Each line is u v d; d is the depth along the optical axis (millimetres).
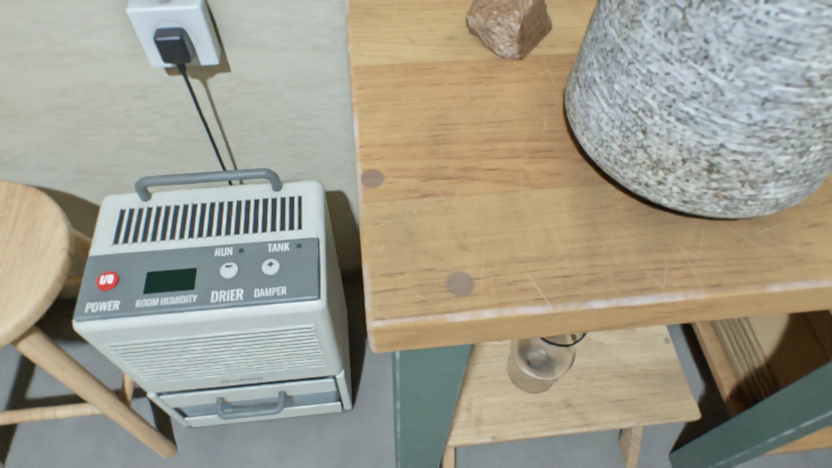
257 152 905
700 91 229
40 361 771
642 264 282
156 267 713
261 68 770
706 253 286
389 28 382
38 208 796
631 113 259
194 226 757
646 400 860
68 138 836
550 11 396
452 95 347
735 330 944
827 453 1063
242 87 793
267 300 690
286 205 777
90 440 1052
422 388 419
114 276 700
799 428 716
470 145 324
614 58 256
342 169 962
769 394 874
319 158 933
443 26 384
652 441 1069
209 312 691
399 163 316
